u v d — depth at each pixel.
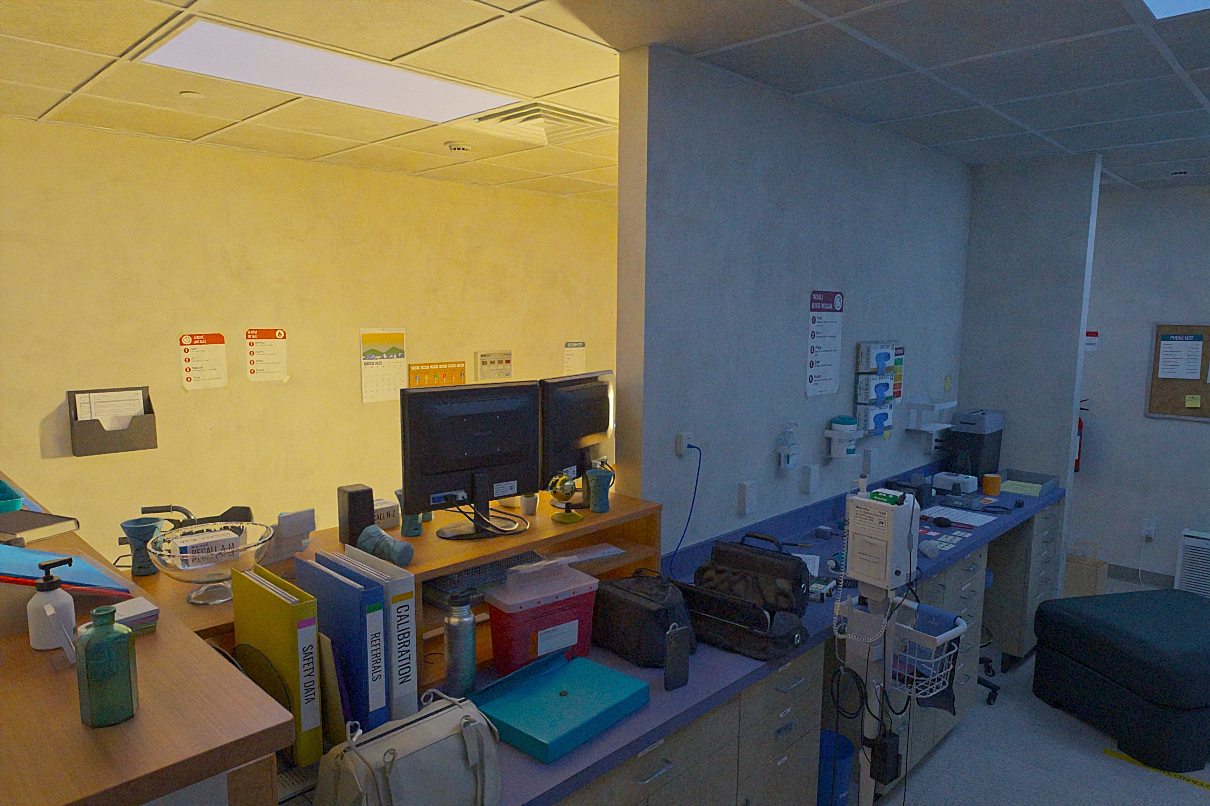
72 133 3.492
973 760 3.180
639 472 2.511
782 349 3.036
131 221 3.691
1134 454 5.204
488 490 2.118
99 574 1.550
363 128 3.485
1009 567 3.879
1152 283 5.051
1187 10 2.019
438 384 4.993
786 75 2.636
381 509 2.138
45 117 3.306
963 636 3.205
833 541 3.118
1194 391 4.937
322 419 4.473
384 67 2.563
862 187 3.370
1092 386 5.339
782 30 2.204
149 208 3.739
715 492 2.808
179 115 3.273
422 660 1.894
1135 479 5.213
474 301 5.150
